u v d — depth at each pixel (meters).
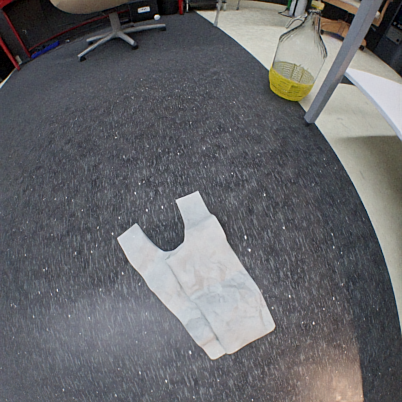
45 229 0.389
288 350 0.284
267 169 0.449
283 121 0.523
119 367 0.271
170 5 1.064
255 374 0.267
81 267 0.355
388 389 0.187
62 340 0.283
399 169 0.464
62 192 0.431
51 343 0.276
